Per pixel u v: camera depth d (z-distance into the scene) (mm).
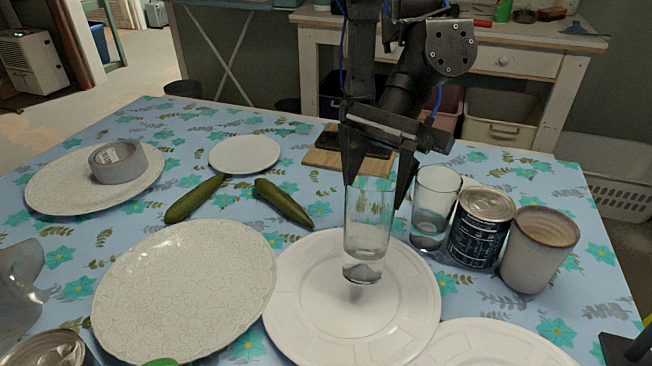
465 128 1838
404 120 444
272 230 687
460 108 1856
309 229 690
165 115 1065
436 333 501
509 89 2157
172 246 636
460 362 474
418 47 406
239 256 619
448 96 2155
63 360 374
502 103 2078
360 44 725
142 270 595
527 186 802
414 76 437
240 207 739
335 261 617
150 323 519
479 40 1491
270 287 552
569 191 789
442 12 454
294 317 525
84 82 3128
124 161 769
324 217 717
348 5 696
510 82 2133
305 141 950
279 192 722
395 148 490
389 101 464
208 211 729
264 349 501
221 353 495
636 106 1990
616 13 1793
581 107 2084
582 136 2039
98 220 705
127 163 769
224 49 2619
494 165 868
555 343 509
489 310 552
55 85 3038
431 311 522
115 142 831
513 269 560
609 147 2021
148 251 622
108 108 2870
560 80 1502
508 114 2099
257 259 604
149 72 3505
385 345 487
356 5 674
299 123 1030
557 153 2124
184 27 2623
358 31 709
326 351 482
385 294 561
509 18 1660
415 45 417
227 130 995
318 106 1969
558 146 2104
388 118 454
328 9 1726
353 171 528
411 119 440
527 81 2076
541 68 1501
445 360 476
